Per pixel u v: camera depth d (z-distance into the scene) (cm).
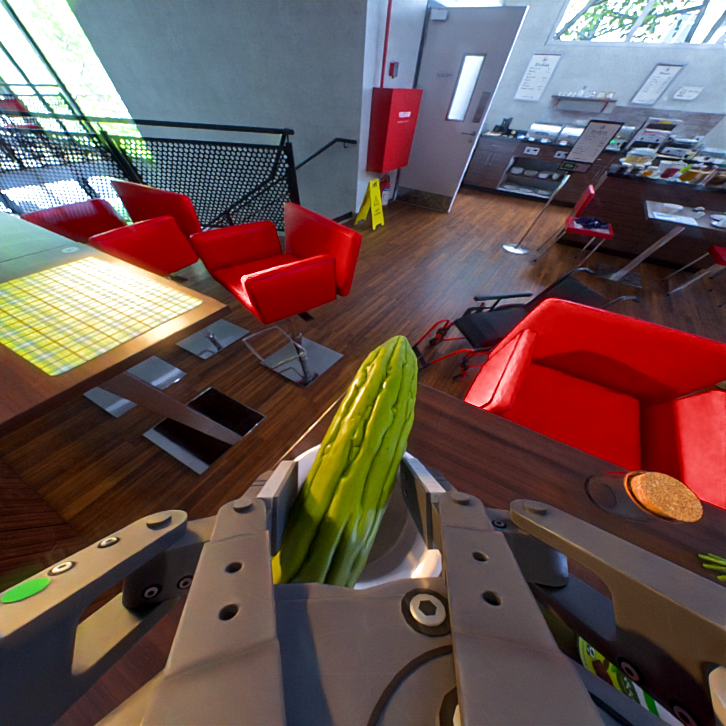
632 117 363.7
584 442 61.7
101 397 147.5
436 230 341.1
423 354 184.7
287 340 187.6
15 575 75.0
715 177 243.3
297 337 146.0
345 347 185.7
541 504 7.0
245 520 6.5
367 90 248.5
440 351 187.6
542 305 68.7
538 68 367.9
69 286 63.7
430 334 199.7
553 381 74.3
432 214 381.8
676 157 341.3
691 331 218.6
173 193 106.0
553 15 330.5
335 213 367.5
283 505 8.7
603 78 349.9
